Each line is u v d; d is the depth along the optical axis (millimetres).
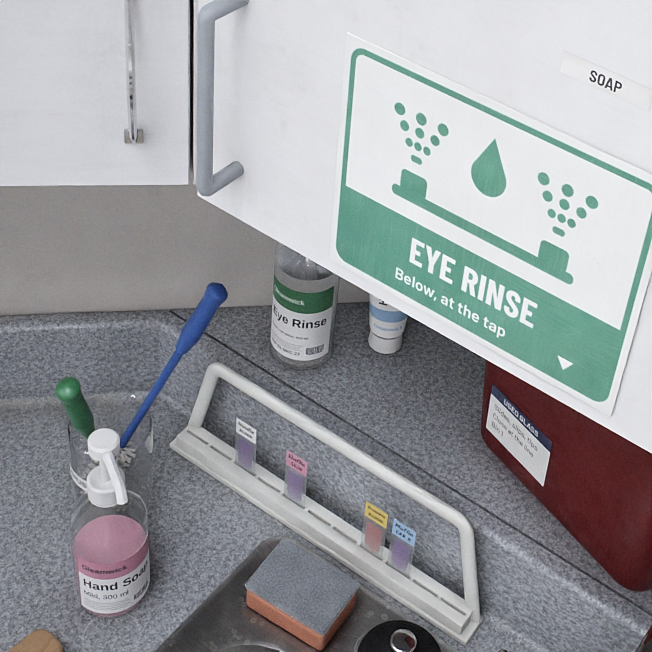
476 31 595
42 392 1219
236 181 748
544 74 584
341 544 1117
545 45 576
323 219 719
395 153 661
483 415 1120
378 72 641
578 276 626
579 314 637
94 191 1115
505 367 689
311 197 716
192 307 1225
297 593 1050
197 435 1195
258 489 1153
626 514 981
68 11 693
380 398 1164
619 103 567
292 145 705
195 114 756
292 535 1143
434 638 1072
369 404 1155
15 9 685
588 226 608
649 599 1025
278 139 709
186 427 1229
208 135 691
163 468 1182
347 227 709
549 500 1070
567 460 1025
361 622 1076
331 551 1127
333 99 670
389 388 1176
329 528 1130
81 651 1015
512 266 649
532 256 638
